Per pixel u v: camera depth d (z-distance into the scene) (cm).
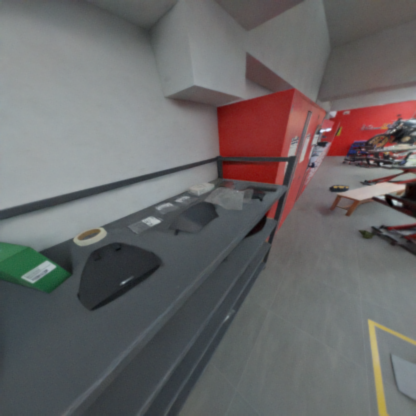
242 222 58.4
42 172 48.2
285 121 80.9
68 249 52.0
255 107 85.6
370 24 165.8
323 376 89.9
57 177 51.3
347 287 138.0
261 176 108.6
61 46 42.6
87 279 35.3
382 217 234.9
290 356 99.1
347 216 245.9
